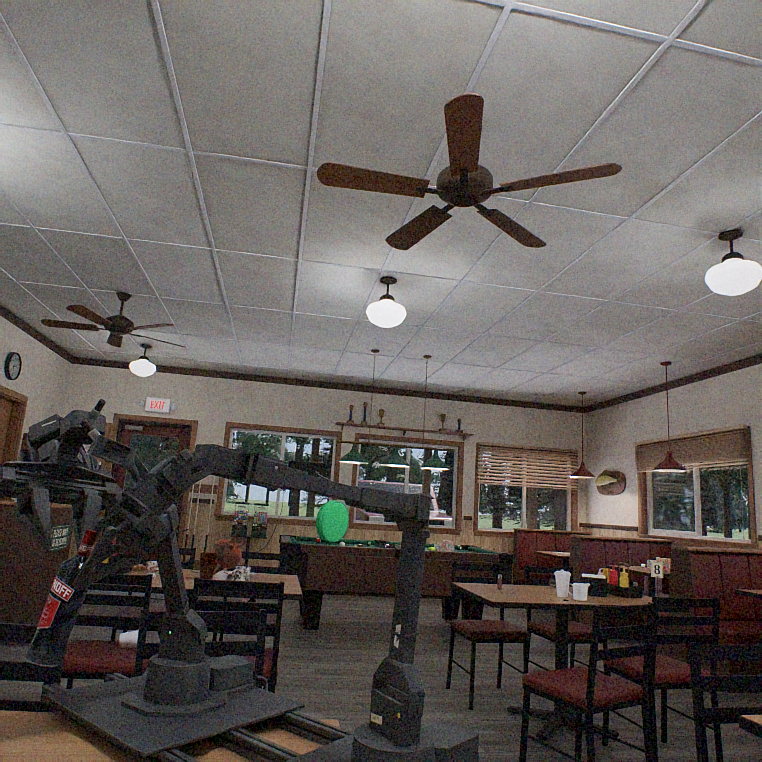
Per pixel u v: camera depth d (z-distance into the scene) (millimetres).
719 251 3626
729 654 1783
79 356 7803
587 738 2380
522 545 8198
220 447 772
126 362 7943
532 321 5206
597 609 2451
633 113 2446
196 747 1054
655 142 2625
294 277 4545
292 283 4674
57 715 1144
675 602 2887
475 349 6225
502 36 2095
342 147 2836
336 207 3423
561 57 2172
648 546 6630
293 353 6901
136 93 2523
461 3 1966
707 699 4013
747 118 2414
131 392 7897
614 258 3838
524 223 3462
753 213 3153
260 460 776
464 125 2085
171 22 2120
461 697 3811
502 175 2982
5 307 5794
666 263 3854
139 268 4554
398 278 4432
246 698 1235
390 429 8413
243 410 8113
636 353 5971
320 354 6865
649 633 2615
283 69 2334
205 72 2374
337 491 862
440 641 5431
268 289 4842
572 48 2125
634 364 6393
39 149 2989
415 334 5824
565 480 8666
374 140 2764
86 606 5840
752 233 3370
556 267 4043
